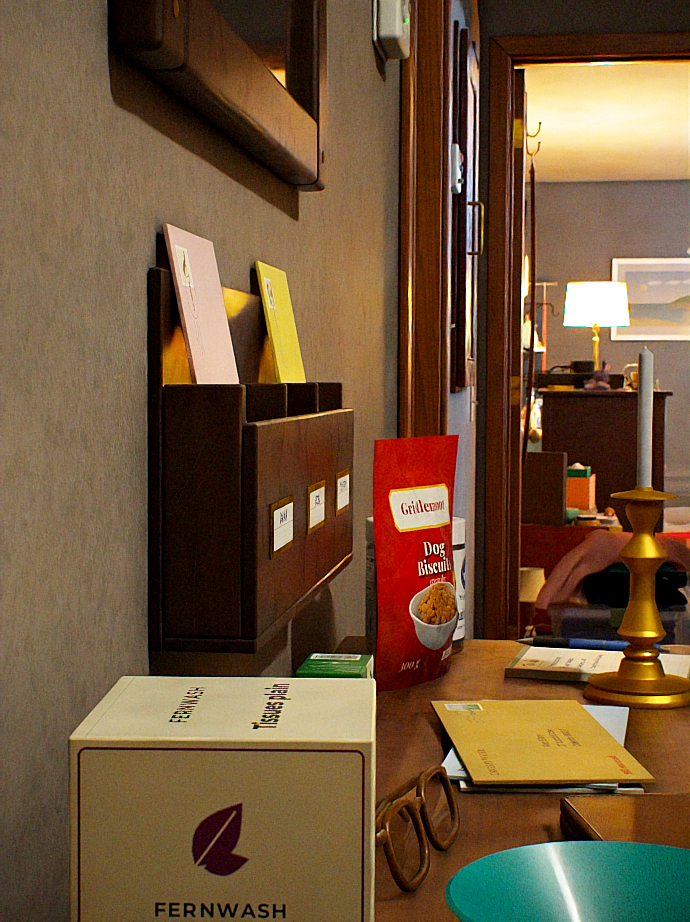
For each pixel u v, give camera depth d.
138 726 0.554
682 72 6.763
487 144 4.579
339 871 0.539
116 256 0.721
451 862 0.775
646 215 10.442
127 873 0.541
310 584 0.958
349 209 1.576
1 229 0.568
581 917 0.668
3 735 0.577
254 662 1.082
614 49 4.502
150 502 0.783
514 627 4.777
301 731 0.548
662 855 0.685
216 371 0.845
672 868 0.679
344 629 1.577
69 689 0.657
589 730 1.028
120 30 0.700
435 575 1.225
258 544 0.780
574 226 10.510
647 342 10.488
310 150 1.143
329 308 1.438
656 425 6.738
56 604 0.638
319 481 0.992
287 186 1.196
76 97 0.657
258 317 1.038
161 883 0.541
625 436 6.765
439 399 2.981
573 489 6.234
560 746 0.983
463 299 3.323
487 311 4.593
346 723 0.561
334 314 1.473
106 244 0.704
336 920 0.540
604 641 1.372
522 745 0.985
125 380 0.739
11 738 0.586
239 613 0.780
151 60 0.723
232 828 0.539
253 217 1.058
